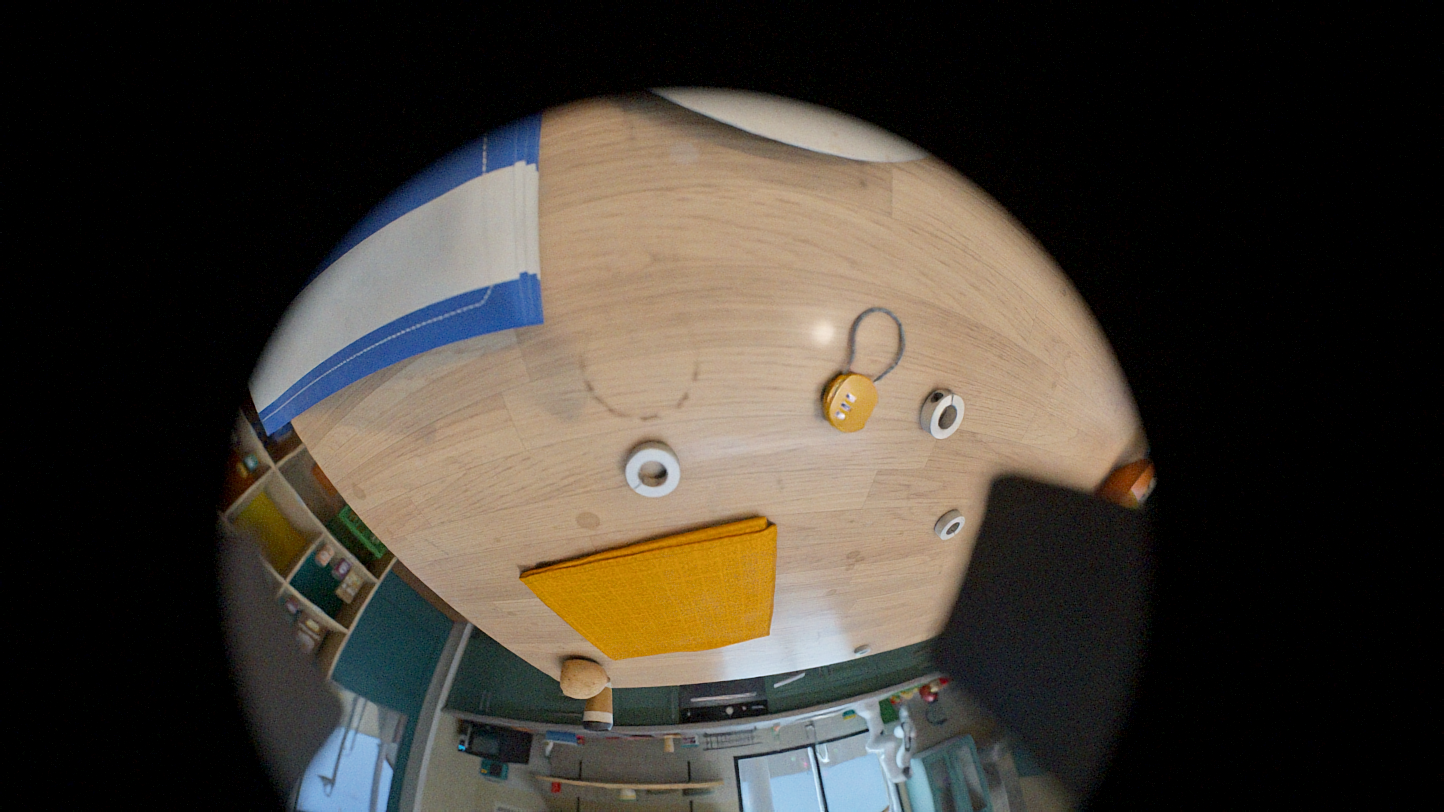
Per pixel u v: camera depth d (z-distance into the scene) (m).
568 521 0.199
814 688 1.574
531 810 1.517
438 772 1.286
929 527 0.226
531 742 1.854
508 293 0.074
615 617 0.293
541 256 0.070
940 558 0.272
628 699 1.660
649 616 0.295
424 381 0.100
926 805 1.084
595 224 0.063
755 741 1.861
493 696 1.672
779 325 0.105
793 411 0.143
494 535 0.202
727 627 0.330
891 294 0.083
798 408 0.141
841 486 0.187
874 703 1.579
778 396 0.136
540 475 0.165
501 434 0.138
